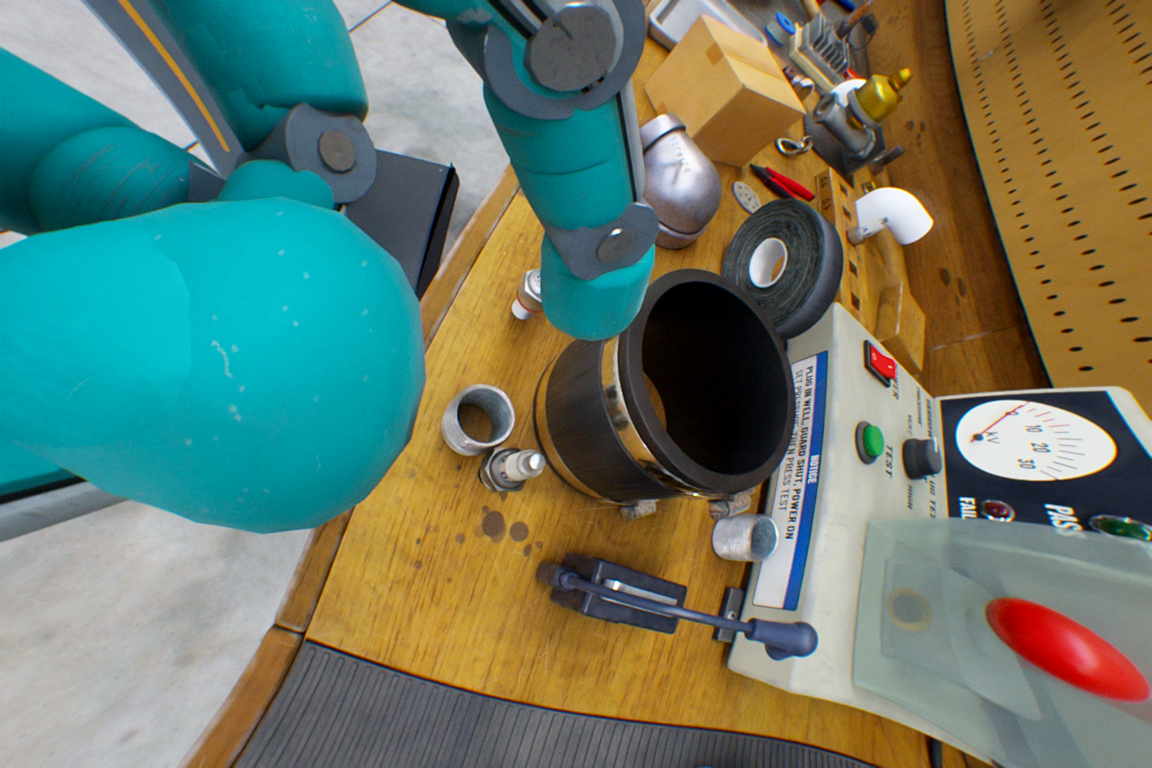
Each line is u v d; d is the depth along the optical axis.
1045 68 0.565
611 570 0.209
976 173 0.579
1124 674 0.158
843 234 0.468
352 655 0.183
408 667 0.191
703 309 0.230
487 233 0.284
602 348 0.194
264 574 0.815
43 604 0.694
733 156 0.423
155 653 0.717
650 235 0.068
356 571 0.195
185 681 0.722
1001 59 0.627
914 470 0.312
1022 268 0.452
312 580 0.184
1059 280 0.422
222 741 0.155
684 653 0.260
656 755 0.230
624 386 0.173
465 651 0.206
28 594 0.692
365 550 0.201
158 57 0.457
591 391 0.196
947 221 0.585
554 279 0.076
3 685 0.673
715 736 0.252
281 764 0.160
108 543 0.728
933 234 0.599
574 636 0.234
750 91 0.321
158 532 0.754
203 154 0.986
